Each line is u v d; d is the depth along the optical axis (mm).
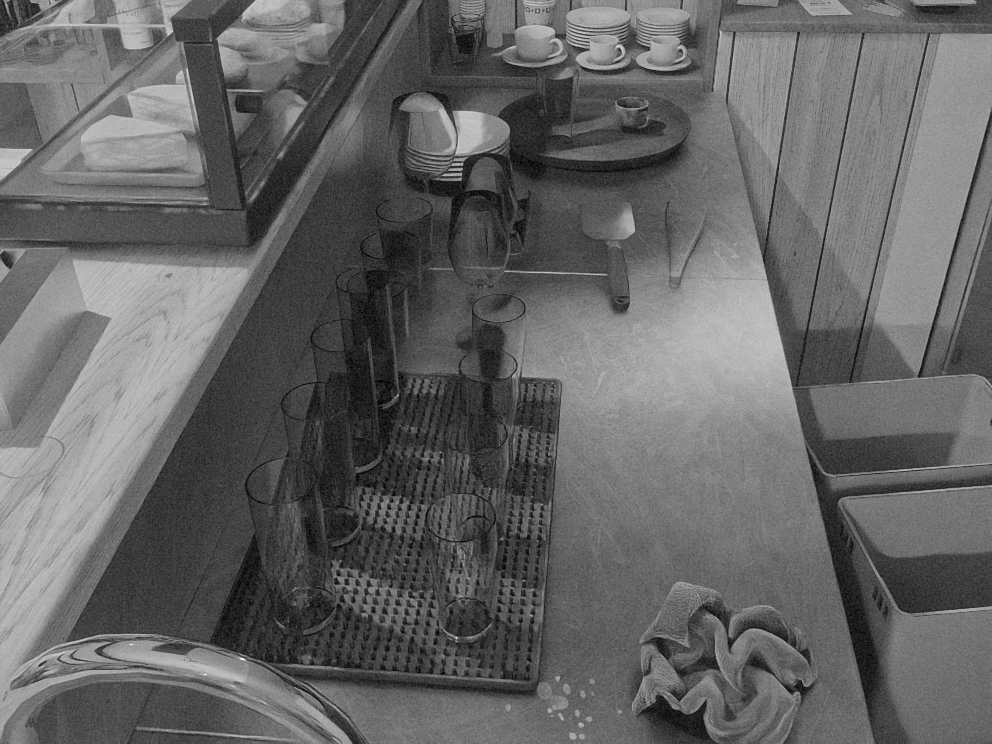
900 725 1437
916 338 2345
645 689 852
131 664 476
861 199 2162
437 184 1719
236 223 1048
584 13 2227
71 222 1068
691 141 1845
